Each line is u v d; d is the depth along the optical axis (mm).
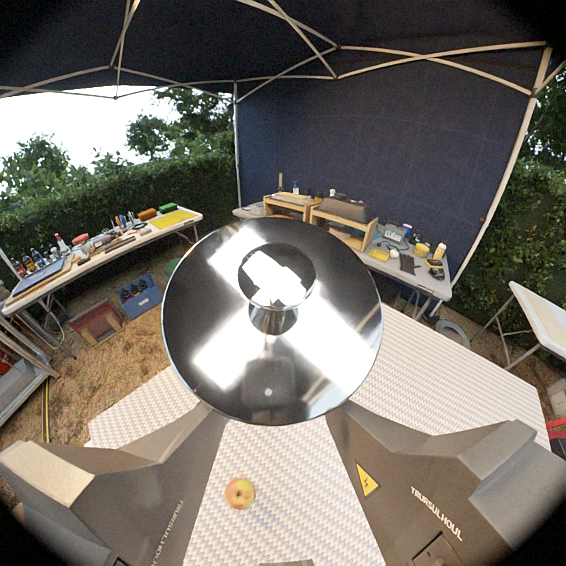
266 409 55
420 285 792
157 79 1012
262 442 310
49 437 450
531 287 839
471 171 797
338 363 66
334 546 132
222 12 603
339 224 1353
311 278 62
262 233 98
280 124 1620
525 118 371
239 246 92
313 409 56
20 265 637
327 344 70
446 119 734
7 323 528
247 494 193
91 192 1263
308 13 565
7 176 1754
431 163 977
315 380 62
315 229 103
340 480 237
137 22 427
